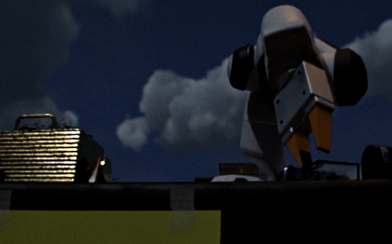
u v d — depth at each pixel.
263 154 1.440
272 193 0.559
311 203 0.550
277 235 0.583
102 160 1.135
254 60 1.352
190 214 0.568
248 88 1.392
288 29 0.839
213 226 0.560
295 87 0.833
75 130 1.120
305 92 0.798
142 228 0.574
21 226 0.603
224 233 0.591
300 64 0.845
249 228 0.557
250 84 1.377
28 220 0.604
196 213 0.568
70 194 0.605
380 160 0.718
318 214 0.543
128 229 0.577
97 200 0.597
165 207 0.578
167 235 0.567
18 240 0.599
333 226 0.539
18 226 0.604
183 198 0.576
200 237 0.559
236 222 0.558
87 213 0.592
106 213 0.588
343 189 0.546
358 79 0.963
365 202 0.539
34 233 0.597
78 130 1.118
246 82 1.376
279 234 0.580
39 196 0.612
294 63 0.866
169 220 0.571
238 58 1.362
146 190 0.588
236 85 1.389
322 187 0.551
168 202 0.581
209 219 0.563
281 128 0.828
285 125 0.820
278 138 1.452
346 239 0.762
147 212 0.579
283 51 0.863
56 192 0.609
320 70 0.846
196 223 0.564
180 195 0.578
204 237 0.558
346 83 0.961
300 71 0.835
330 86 0.968
